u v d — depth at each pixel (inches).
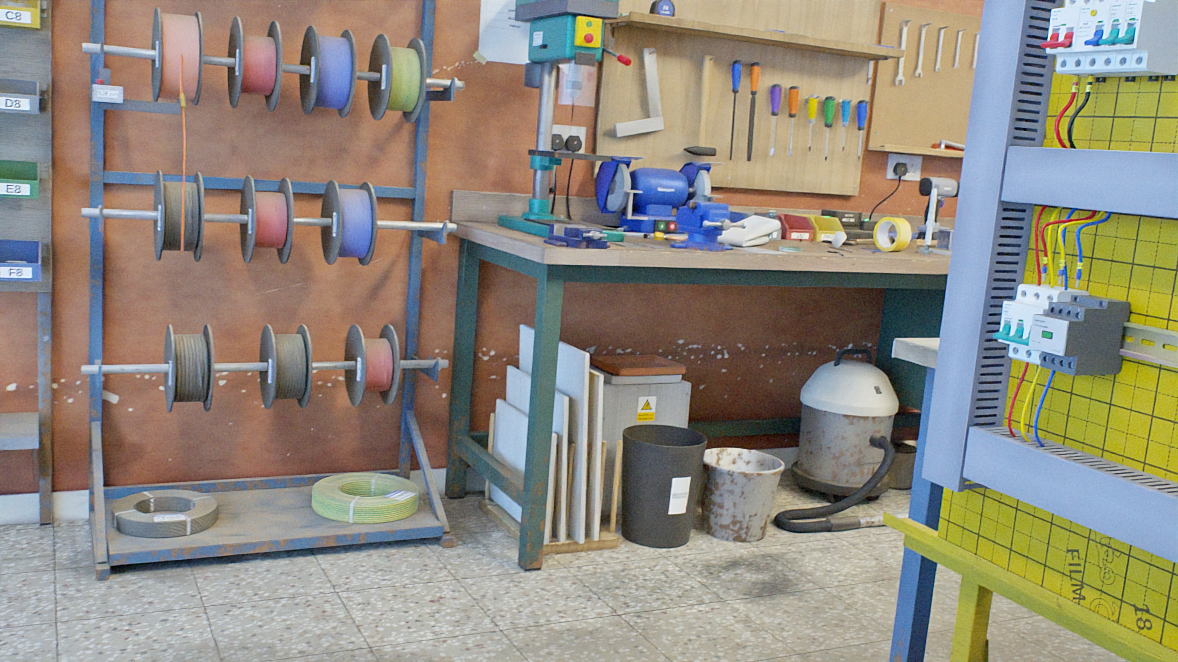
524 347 127.26
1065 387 48.08
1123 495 42.82
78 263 111.61
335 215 110.45
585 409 113.89
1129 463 45.26
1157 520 41.52
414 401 129.98
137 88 111.02
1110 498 43.35
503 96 127.88
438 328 129.62
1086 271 47.08
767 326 150.15
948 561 56.33
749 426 149.01
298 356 110.50
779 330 151.14
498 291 132.06
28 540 109.31
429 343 129.47
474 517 126.01
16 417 109.67
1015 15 47.46
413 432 125.68
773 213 133.92
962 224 50.25
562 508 115.78
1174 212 40.84
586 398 113.71
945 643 102.01
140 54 101.81
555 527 117.47
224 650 89.84
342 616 97.79
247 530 109.88
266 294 120.28
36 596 97.01
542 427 108.98
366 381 114.69
